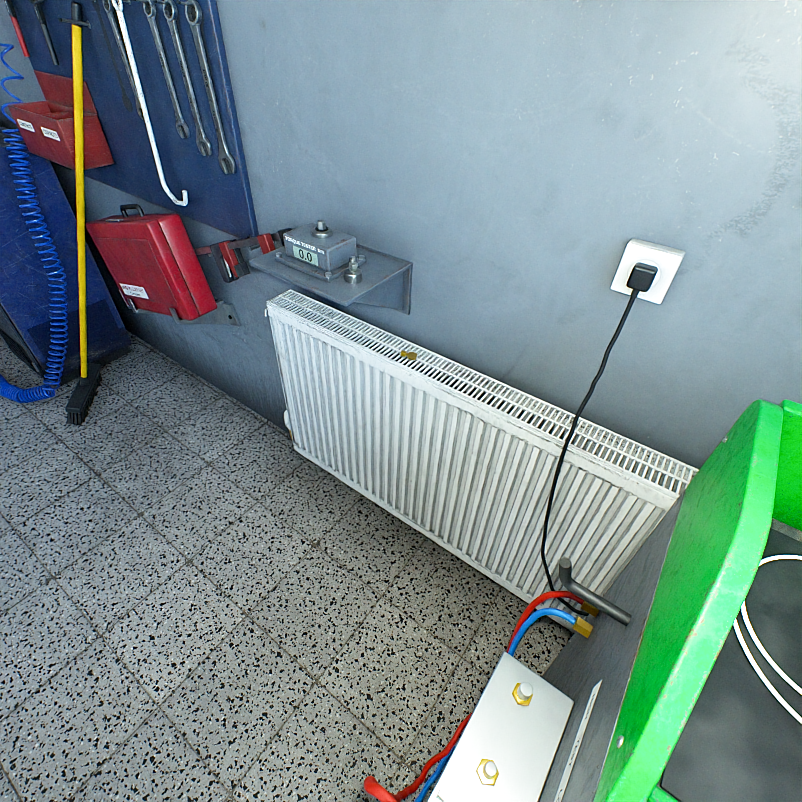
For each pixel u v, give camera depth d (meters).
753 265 0.669
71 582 1.445
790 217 0.616
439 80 0.796
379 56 0.837
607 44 0.634
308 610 1.402
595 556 1.016
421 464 1.254
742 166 0.617
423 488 1.296
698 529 0.418
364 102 0.905
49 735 1.149
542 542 1.038
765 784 0.321
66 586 1.435
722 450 0.476
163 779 1.092
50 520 1.609
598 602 0.513
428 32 0.764
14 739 1.141
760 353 0.724
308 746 1.149
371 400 1.223
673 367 0.819
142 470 1.789
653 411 0.888
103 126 1.494
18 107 1.568
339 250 0.969
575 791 0.386
